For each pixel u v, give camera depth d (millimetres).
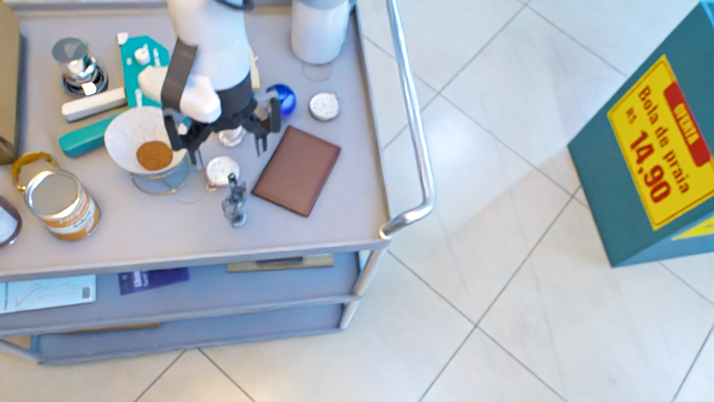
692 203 1532
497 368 1740
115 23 1037
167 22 1052
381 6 2250
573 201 2008
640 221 1747
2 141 859
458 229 1908
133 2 1035
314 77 1045
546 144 2089
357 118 1022
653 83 1620
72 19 1029
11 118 876
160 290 1207
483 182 1992
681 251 1878
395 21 1008
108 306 1181
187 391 1604
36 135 931
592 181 1964
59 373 1581
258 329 1548
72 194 806
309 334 1556
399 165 1976
